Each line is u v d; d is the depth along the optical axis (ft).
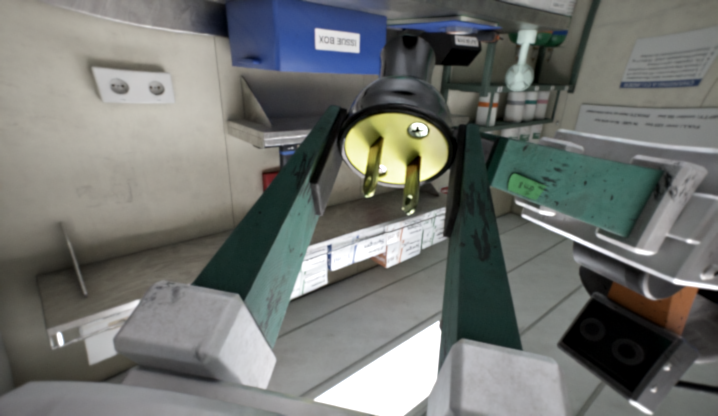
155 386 0.207
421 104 0.308
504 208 9.309
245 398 0.203
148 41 3.535
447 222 0.313
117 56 3.433
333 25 3.470
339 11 3.472
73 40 3.268
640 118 7.189
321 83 4.827
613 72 7.385
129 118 3.602
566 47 7.883
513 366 0.188
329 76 4.875
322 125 0.348
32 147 3.303
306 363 4.463
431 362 4.558
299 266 0.319
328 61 3.541
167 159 3.909
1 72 3.139
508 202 9.353
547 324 5.393
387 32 5.222
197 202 4.239
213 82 3.979
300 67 3.360
